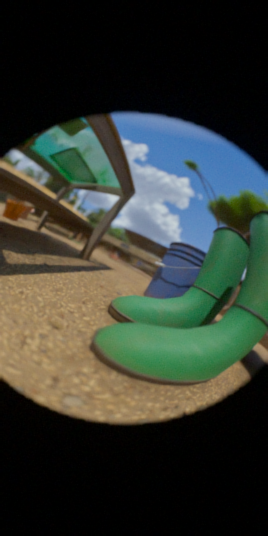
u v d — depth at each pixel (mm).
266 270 56
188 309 211
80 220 532
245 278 103
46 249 467
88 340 136
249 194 1761
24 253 273
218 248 206
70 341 114
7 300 93
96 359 102
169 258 534
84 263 631
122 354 91
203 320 203
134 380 77
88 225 623
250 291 79
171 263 511
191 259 449
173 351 84
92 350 111
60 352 84
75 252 818
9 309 84
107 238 2392
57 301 189
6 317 68
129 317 224
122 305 238
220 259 197
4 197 2667
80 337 134
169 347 90
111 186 701
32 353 54
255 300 63
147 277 1872
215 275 200
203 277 226
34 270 234
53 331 114
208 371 53
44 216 807
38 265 273
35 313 121
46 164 329
